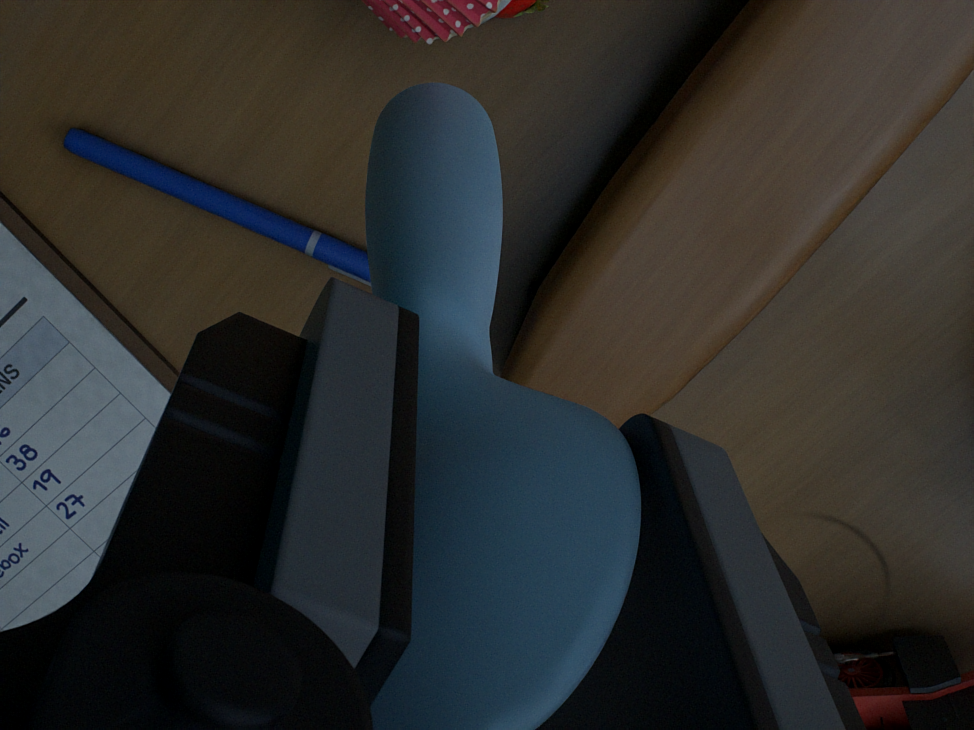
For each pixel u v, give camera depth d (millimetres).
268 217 388
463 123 160
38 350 422
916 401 389
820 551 415
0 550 458
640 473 82
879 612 421
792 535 414
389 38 368
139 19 376
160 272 408
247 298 408
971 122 354
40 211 406
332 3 366
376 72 372
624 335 337
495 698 63
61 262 409
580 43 361
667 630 69
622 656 73
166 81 382
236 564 55
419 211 124
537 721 62
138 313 415
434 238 117
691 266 327
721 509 76
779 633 66
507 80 368
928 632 421
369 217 137
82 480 440
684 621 68
